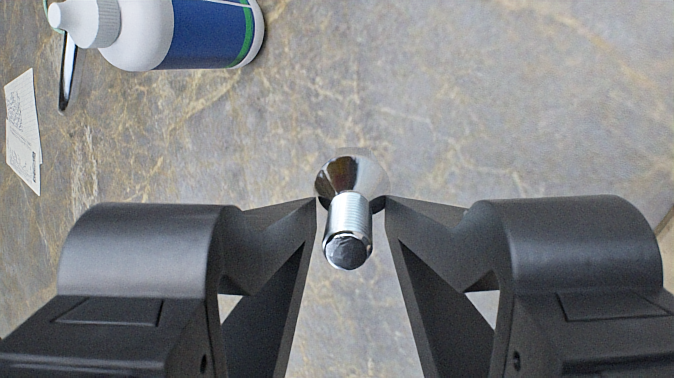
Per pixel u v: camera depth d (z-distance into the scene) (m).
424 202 0.103
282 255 0.085
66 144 0.379
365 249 0.093
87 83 0.341
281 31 0.214
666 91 0.125
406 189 0.184
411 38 0.174
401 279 0.105
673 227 0.118
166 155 0.284
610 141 0.137
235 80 0.237
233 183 0.248
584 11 0.136
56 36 0.370
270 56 0.220
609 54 0.133
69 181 0.384
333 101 0.200
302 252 0.105
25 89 0.428
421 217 0.085
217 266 0.052
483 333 0.084
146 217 0.053
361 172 0.117
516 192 0.157
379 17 0.181
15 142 0.463
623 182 0.136
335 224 0.096
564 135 0.145
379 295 0.198
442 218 0.079
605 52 0.134
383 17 0.180
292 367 0.238
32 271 0.483
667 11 0.122
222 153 0.251
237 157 0.243
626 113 0.133
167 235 0.051
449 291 0.093
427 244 0.082
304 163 0.215
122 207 0.055
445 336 0.083
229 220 0.056
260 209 0.096
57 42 0.370
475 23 0.158
